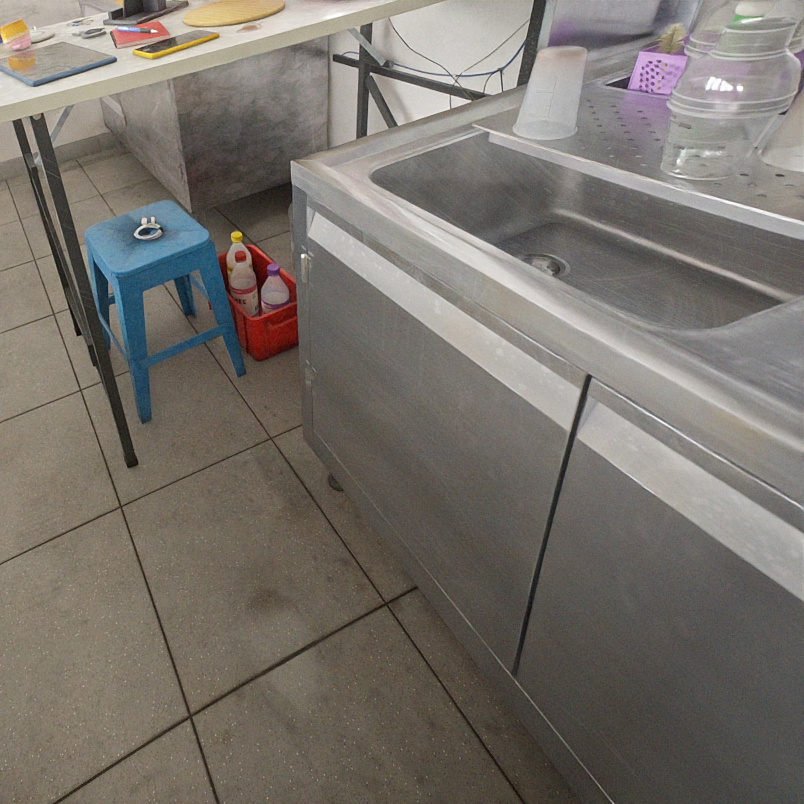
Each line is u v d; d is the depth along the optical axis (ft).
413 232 2.276
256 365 5.353
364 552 3.815
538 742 2.690
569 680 2.339
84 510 4.367
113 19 4.347
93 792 3.081
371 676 3.285
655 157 2.514
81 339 6.065
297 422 4.742
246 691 3.303
